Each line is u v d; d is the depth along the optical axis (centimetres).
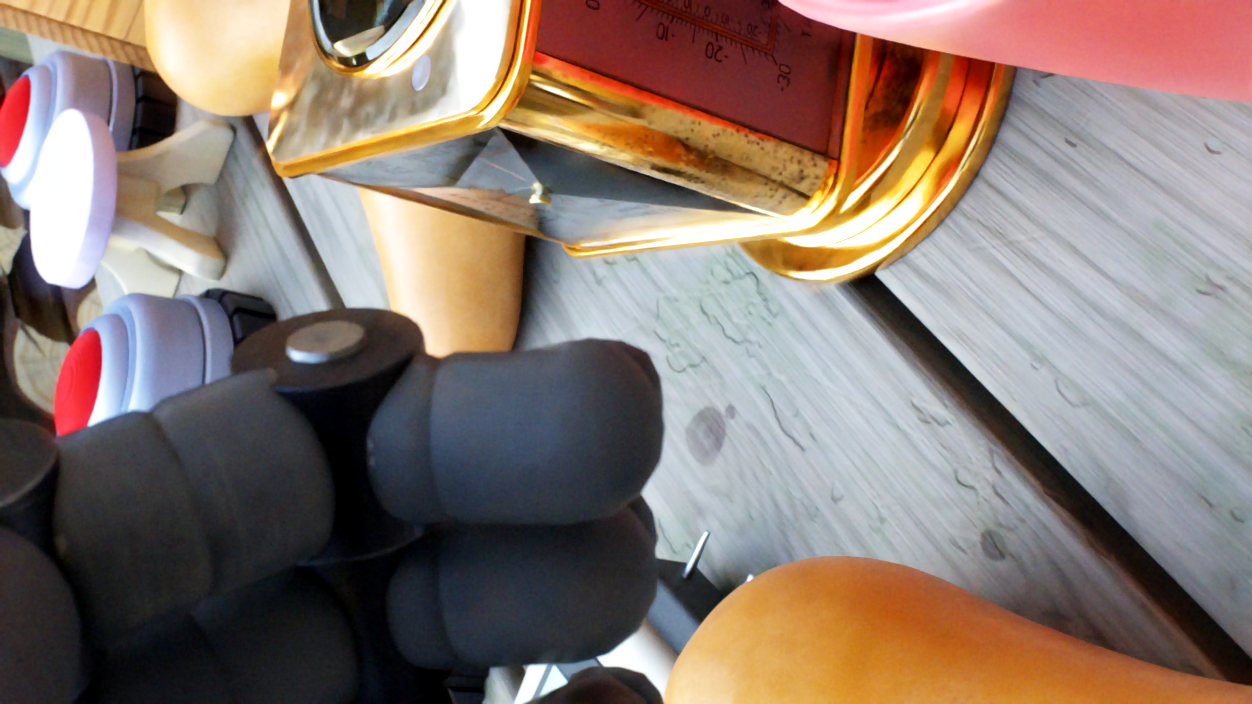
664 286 37.0
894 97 29.7
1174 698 21.0
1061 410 27.0
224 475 8.5
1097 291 26.9
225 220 60.7
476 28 23.5
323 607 9.8
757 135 25.5
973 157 29.4
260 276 56.8
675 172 25.2
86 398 51.7
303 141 27.9
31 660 7.2
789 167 26.0
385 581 10.0
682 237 29.7
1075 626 25.9
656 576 10.2
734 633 23.6
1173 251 25.8
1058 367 27.2
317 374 8.9
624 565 9.9
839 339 31.8
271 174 58.5
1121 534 27.1
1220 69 20.3
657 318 37.0
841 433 31.3
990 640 22.6
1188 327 25.3
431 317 39.9
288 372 9.0
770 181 26.0
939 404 29.3
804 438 32.1
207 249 59.7
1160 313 25.8
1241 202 25.0
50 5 59.2
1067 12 17.6
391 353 9.1
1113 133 27.3
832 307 32.2
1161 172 26.3
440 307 39.8
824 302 32.4
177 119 67.6
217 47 51.1
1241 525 23.9
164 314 52.6
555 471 8.8
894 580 24.1
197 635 9.5
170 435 8.5
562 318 40.2
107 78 67.4
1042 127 28.6
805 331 32.7
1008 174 29.0
